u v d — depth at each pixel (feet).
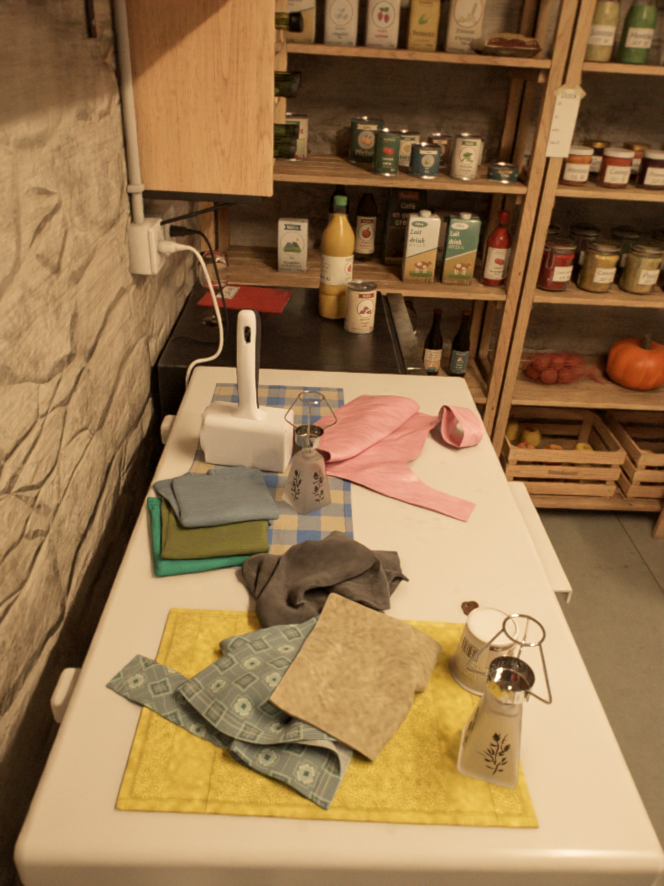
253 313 3.229
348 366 4.868
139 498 4.685
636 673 6.189
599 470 7.732
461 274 6.684
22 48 2.564
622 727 5.686
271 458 3.530
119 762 2.138
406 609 2.779
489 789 2.114
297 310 5.794
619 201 7.401
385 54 5.514
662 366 7.276
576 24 5.441
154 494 3.364
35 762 2.968
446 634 2.657
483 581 2.948
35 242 2.754
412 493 3.464
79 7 3.154
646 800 5.141
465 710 2.359
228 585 2.843
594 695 2.466
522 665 2.056
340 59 6.671
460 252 6.573
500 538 3.212
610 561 7.530
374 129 6.500
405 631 2.545
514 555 3.110
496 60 5.547
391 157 6.083
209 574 2.894
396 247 7.130
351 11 6.090
